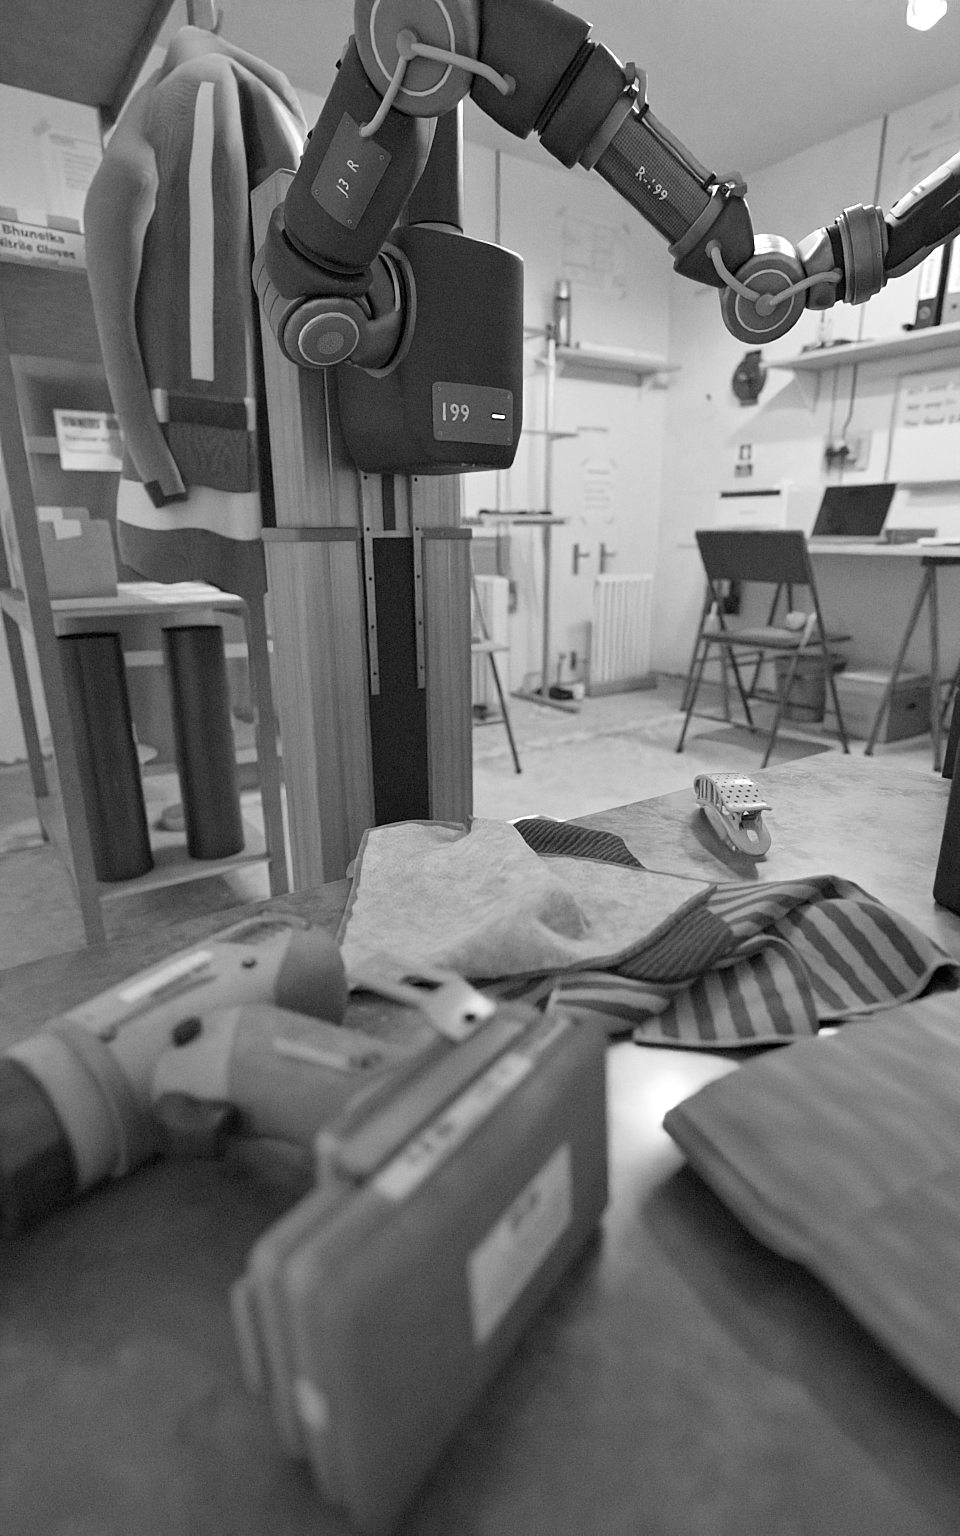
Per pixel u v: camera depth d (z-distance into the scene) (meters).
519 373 0.869
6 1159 0.257
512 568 3.927
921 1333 0.226
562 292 3.562
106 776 1.577
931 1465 0.211
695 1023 0.394
